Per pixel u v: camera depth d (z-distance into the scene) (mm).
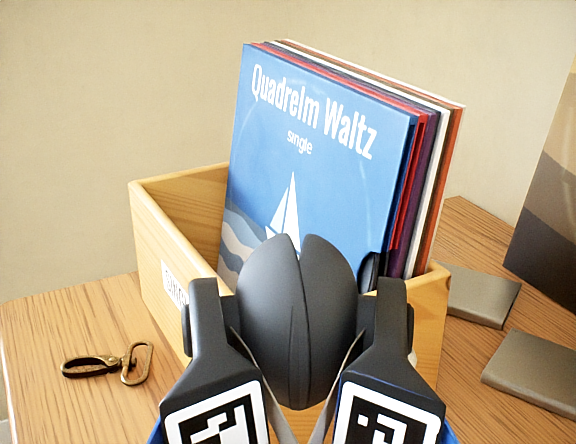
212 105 961
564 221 485
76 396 402
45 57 830
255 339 133
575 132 475
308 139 377
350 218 347
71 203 927
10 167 868
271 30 953
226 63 943
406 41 709
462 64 635
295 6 928
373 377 113
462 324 469
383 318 129
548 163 497
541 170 502
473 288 495
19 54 815
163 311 442
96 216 953
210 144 986
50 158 887
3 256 915
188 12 887
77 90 865
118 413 389
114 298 498
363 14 774
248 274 139
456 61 642
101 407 394
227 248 488
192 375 113
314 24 888
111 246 984
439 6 648
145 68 893
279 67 400
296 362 128
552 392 393
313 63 393
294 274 131
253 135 437
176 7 877
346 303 135
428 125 306
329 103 356
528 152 580
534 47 549
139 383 404
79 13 826
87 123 889
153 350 442
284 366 130
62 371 415
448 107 313
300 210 391
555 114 490
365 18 772
